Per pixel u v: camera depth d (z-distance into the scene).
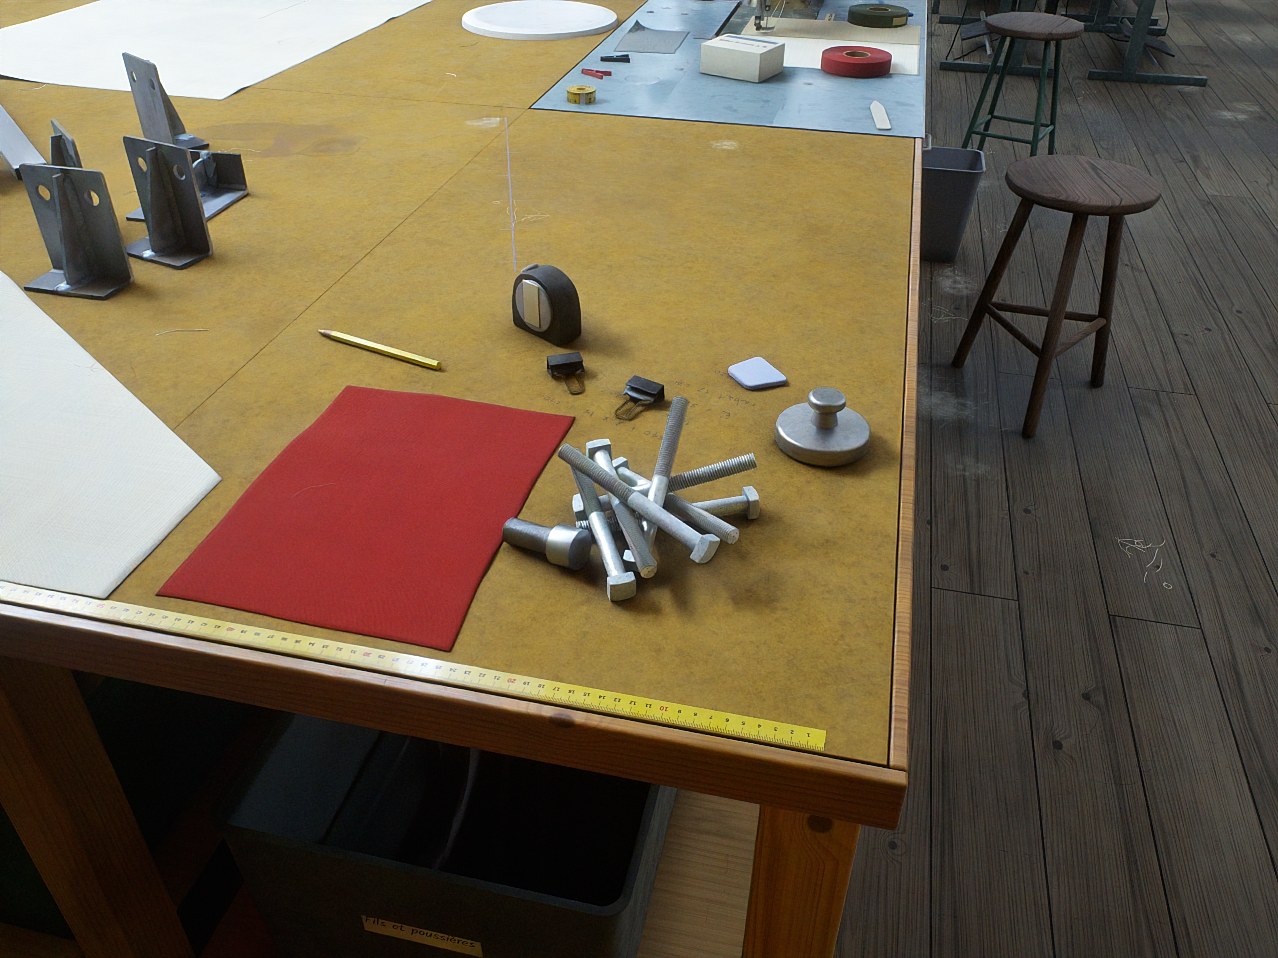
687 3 2.383
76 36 2.070
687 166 1.469
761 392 0.960
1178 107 4.590
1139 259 3.230
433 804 1.389
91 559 0.757
